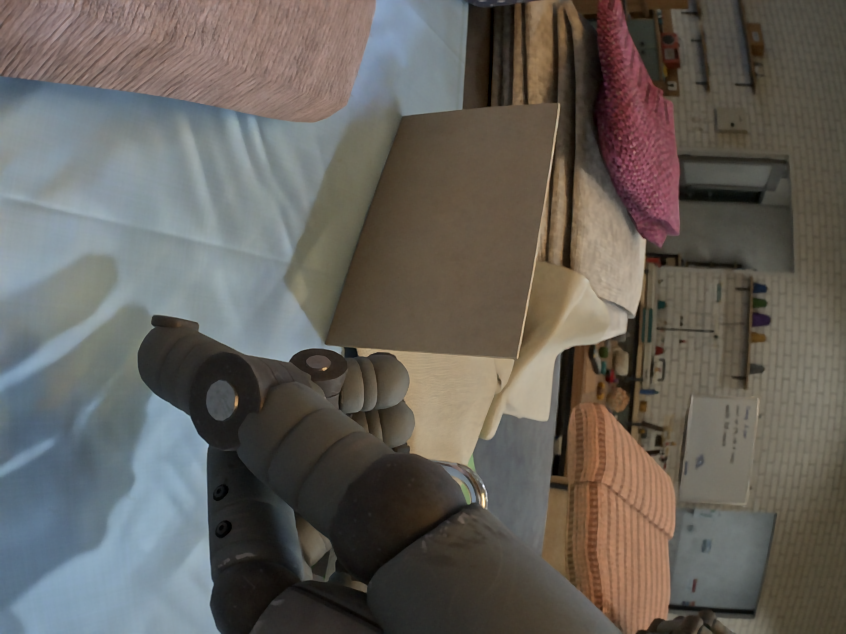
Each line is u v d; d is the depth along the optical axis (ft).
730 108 14.927
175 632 0.607
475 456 1.494
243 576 0.287
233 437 0.316
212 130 0.648
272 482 0.307
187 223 0.629
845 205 13.604
